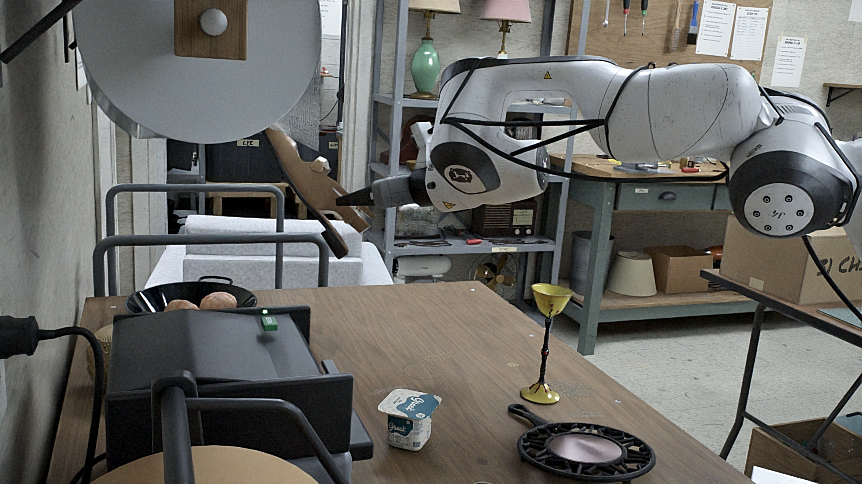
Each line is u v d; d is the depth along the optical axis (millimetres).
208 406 437
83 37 676
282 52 741
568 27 3734
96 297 1286
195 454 410
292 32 739
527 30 3667
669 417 3001
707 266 3985
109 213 1771
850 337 1771
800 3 4207
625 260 3857
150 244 1331
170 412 410
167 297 1228
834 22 4326
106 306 1247
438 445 879
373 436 888
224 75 727
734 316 4335
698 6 3902
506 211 3658
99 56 685
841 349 3920
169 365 649
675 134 839
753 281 2084
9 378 648
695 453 904
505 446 887
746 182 798
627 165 3399
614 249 4183
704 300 3863
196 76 718
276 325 750
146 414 605
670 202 3498
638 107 849
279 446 654
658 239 4274
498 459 857
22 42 541
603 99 878
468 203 1089
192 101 723
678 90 830
